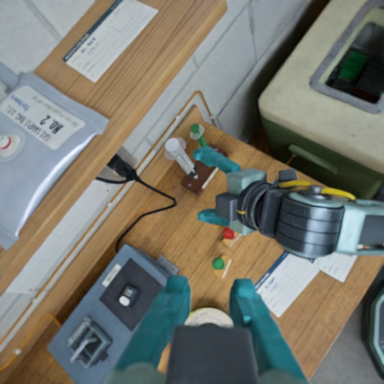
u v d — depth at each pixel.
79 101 0.407
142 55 0.405
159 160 0.779
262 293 0.670
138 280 0.668
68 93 0.417
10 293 0.643
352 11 0.809
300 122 0.753
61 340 0.672
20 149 0.368
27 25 0.418
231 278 0.697
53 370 0.736
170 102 0.725
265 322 0.196
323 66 0.776
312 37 0.815
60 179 0.374
